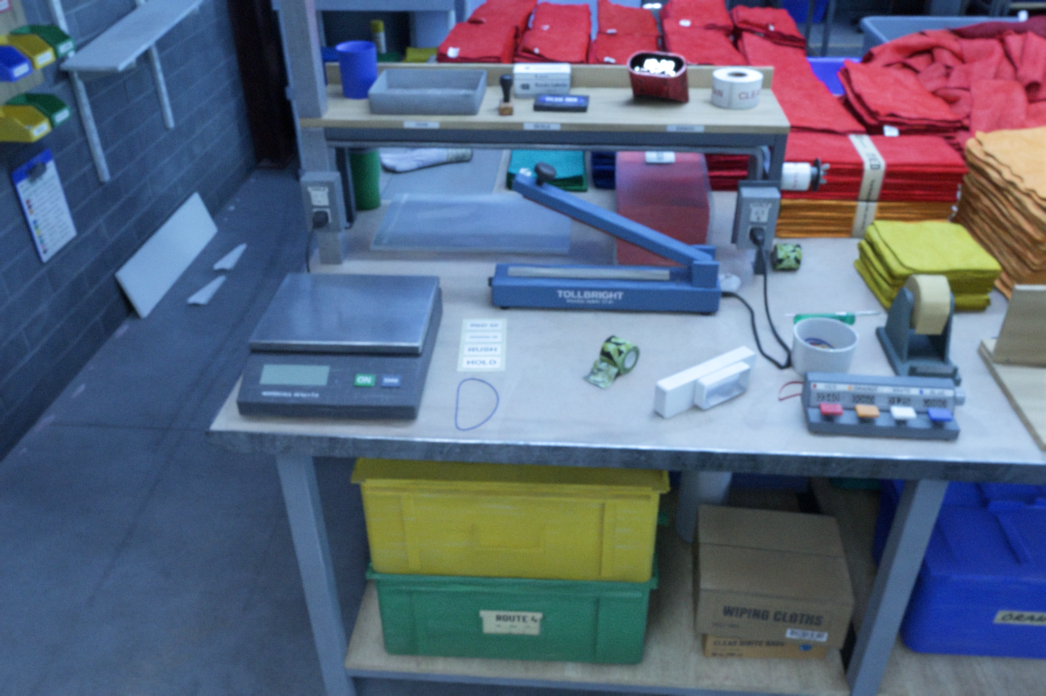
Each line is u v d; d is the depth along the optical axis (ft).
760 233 5.665
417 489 5.288
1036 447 4.536
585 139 5.669
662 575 6.805
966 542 5.763
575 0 15.463
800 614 5.718
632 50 8.798
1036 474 4.464
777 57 8.795
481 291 5.972
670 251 5.513
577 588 5.691
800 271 6.161
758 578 5.768
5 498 8.668
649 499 5.193
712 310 5.638
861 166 6.299
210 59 13.834
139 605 7.526
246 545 8.101
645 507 5.292
